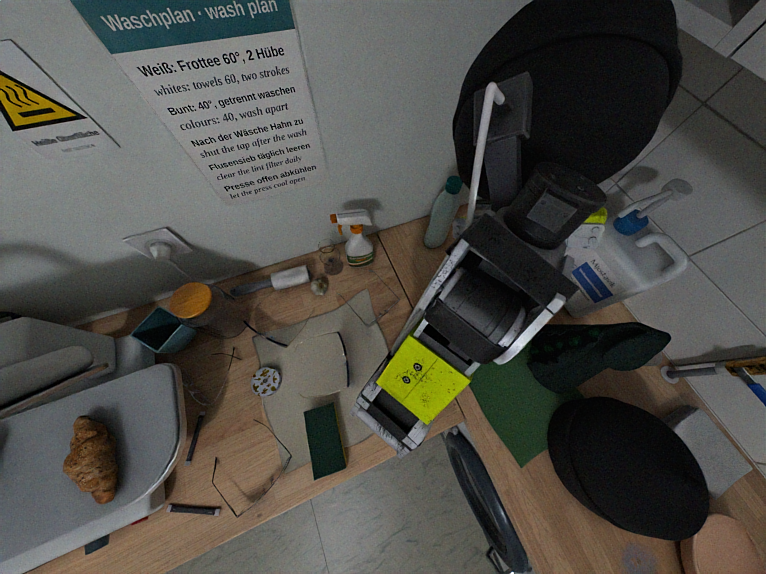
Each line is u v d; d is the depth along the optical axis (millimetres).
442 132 603
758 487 609
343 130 504
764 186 476
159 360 654
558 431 595
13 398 293
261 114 421
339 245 815
